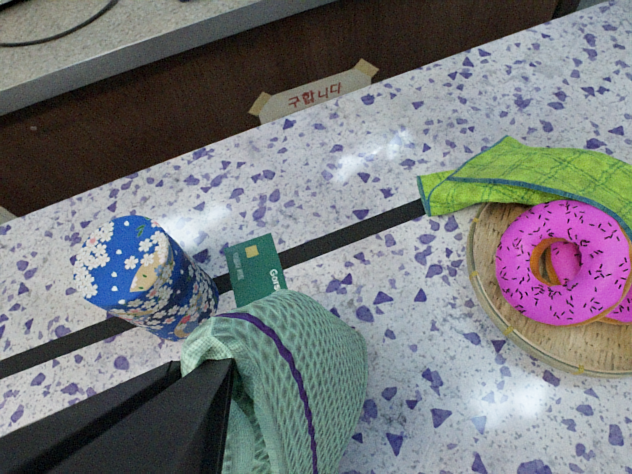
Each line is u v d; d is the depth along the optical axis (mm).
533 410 325
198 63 576
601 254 291
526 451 313
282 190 458
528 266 338
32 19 562
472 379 342
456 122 474
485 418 327
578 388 329
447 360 352
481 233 396
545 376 336
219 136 705
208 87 615
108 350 393
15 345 408
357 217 430
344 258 409
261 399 112
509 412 327
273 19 537
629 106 455
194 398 73
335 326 268
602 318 324
